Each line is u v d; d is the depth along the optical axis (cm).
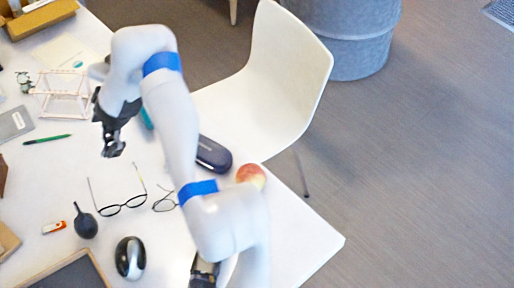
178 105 77.5
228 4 309.6
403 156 245.3
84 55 168.2
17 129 146.8
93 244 127.2
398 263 211.1
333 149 245.8
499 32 308.2
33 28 163.4
